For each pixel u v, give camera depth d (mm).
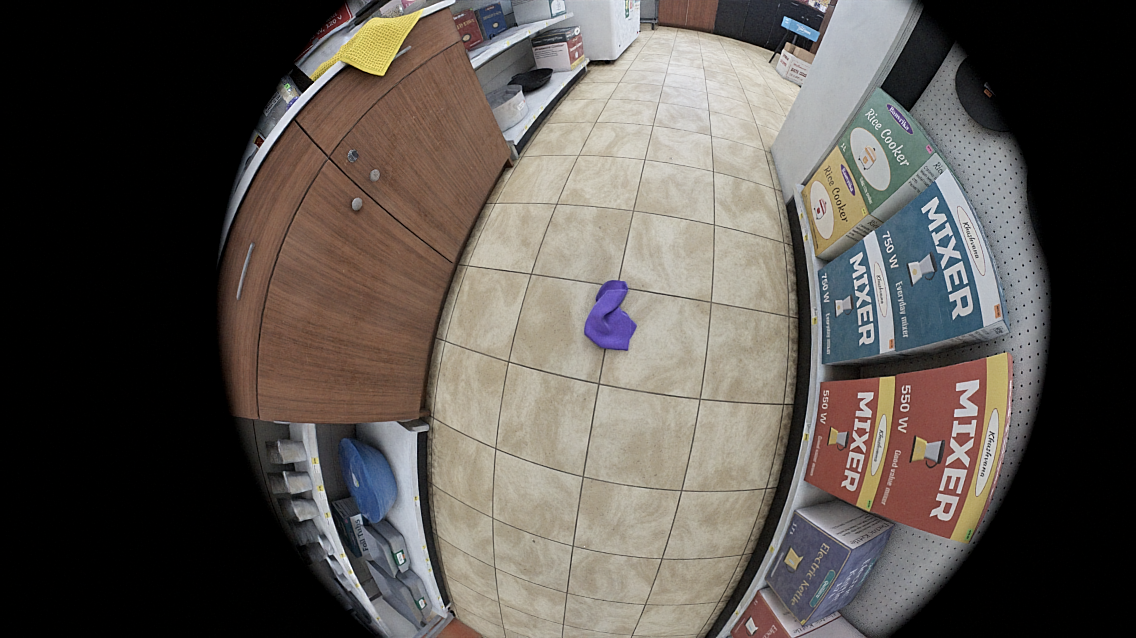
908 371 342
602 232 834
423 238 546
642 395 684
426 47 216
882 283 354
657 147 971
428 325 626
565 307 758
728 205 875
